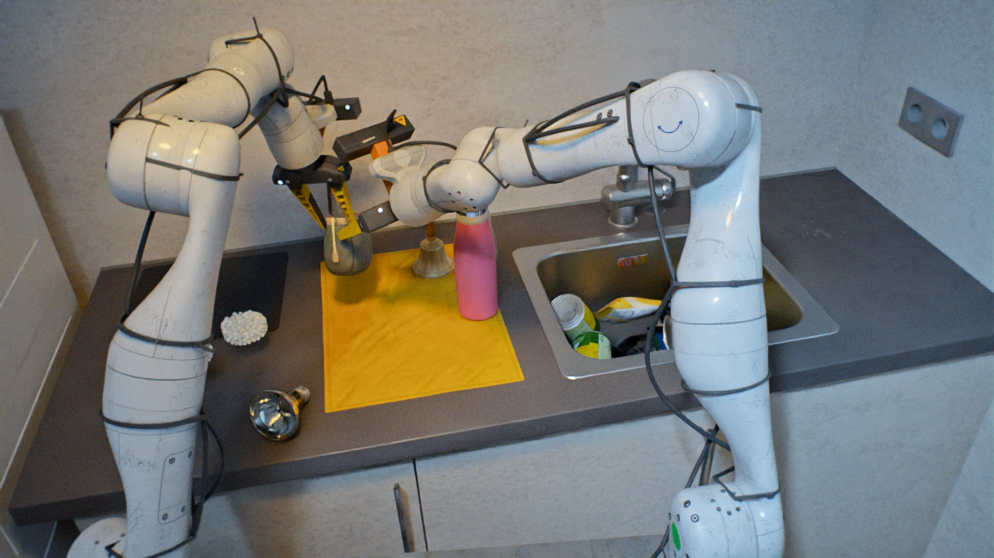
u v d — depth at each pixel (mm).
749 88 741
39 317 1301
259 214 1555
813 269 1443
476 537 1309
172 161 684
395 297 1425
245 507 1163
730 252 745
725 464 1335
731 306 731
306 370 1267
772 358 1242
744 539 756
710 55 1562
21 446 1173
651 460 1290
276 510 1179
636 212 1645
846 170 1739
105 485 1079
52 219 1474
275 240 1594
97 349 1336
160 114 711
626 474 1297
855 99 1669
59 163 1419
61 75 1336
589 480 1286
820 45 1598
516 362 1260
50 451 1138
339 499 1193
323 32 1387
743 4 1516
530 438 1203
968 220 1396
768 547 758
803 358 1238
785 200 1661
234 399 1216
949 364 1312
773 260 1471
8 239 1234
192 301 716
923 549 1641
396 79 1461
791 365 1226
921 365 1298
